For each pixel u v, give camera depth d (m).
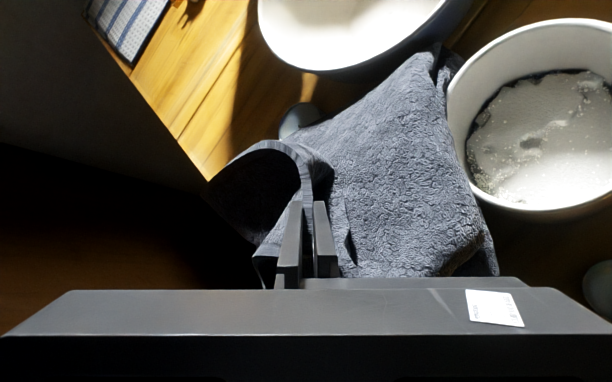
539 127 0.210
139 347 0.061
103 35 0.537
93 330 0.063
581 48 0.189
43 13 0.634
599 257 0.197
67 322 0.066
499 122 0.222
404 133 0.182
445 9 0.201
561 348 0.060
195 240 0.874
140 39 0.475
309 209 0.160
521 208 0.175
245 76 0.367
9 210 0.590
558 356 0.060
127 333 0.062
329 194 0.196
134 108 0.824
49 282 0.529
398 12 0.280
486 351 0.060
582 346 0.060
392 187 0.182
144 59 0.473
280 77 0.342
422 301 0.072
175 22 0.451
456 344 0.060
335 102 0.305
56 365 0.062
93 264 0.610
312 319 0.066
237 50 0.381
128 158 0.890
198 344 0.061
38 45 0.657
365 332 0.061
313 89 0.319
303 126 0.299
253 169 0.219
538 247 0.213
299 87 0.328
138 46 0.476
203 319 0.066
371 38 0.289
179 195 1.009
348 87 0.301
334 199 0.194
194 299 0.074
